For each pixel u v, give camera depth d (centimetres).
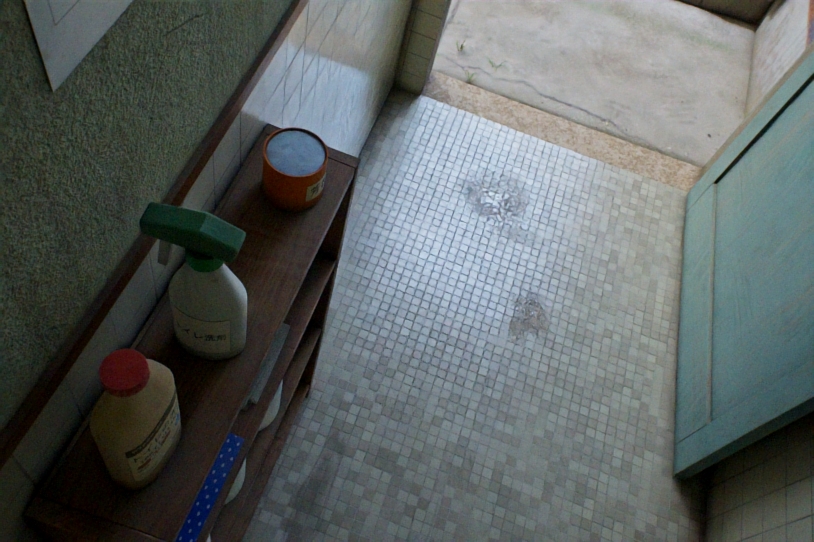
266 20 90.8
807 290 152.7
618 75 254.8
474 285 200.1
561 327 198.0
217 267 71.1
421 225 207.5
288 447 168.6
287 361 112.6
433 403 180.2
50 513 74.6
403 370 183.3
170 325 86.7
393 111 228.2
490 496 170.9
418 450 173.5
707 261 199.4
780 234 170.0
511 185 220.9
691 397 183.6
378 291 193.9
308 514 161.9
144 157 70.6
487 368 187.7
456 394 182.5
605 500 175.4
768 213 178.5
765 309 165.6
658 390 193.2
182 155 79.8
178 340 84.4
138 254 76.0
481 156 224.9
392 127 224.7
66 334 69.0
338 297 190.8
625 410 188.5
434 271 200.2
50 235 59.2
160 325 86.5
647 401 191.0
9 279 56.0
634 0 277.2
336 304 189.7
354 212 205.8
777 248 169.2
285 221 96.9
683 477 179.9
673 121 247.5
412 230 206.0
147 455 70.4
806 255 157.2
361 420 174.8
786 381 147.8
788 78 201.3
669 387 194.2
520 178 223.0
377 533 162.4
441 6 205.8
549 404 185.6
